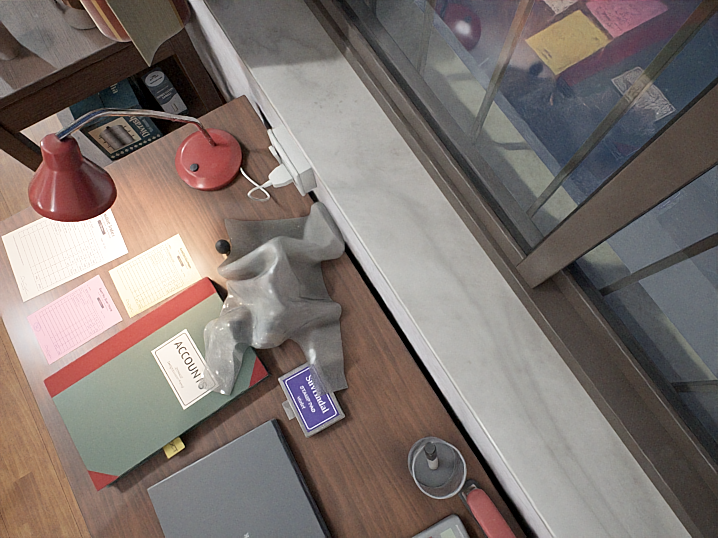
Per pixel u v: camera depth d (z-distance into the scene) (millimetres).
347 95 766
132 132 1533
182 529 782
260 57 788
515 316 666
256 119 1008
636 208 382
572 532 594
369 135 746
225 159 954
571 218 469
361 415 846
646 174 354
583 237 468
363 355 873
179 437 824
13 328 899
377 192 720
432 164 693
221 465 806
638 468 612
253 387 859
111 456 805
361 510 805
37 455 1550
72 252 936
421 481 813
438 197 716
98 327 895
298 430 841
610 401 601
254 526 781
